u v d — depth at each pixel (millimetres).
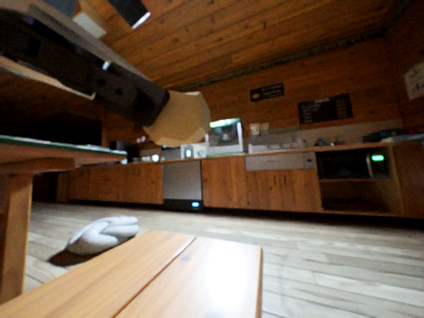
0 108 3192
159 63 2074
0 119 3764
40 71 76
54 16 65
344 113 1629
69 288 162
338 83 1692
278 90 1919
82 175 2382
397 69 1453
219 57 2006
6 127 4280
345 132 1619
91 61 67
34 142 252
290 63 1904
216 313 127
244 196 1391
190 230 1073
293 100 1855
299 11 1461
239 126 1606
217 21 1528
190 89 2459
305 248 770
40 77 76
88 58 65
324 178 1219
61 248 871
